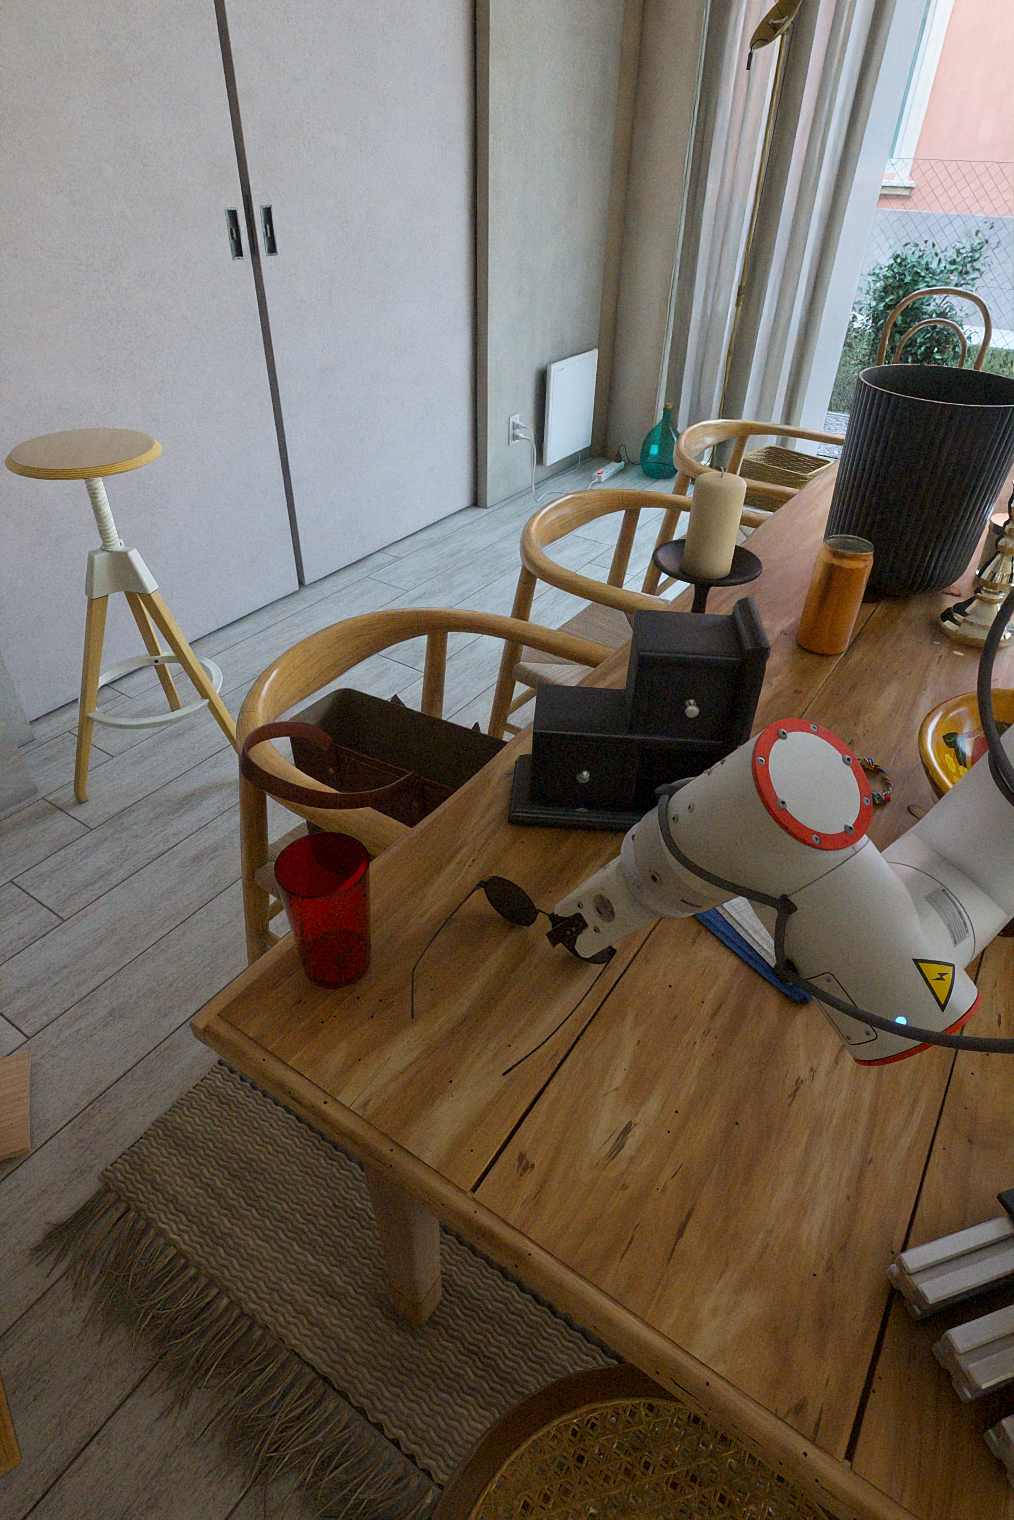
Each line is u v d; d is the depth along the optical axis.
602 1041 0.683
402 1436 1.072
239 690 2.477
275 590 2.900
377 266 2.768
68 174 1.905
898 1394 0.496
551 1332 1.168
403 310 2.938
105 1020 1.563
